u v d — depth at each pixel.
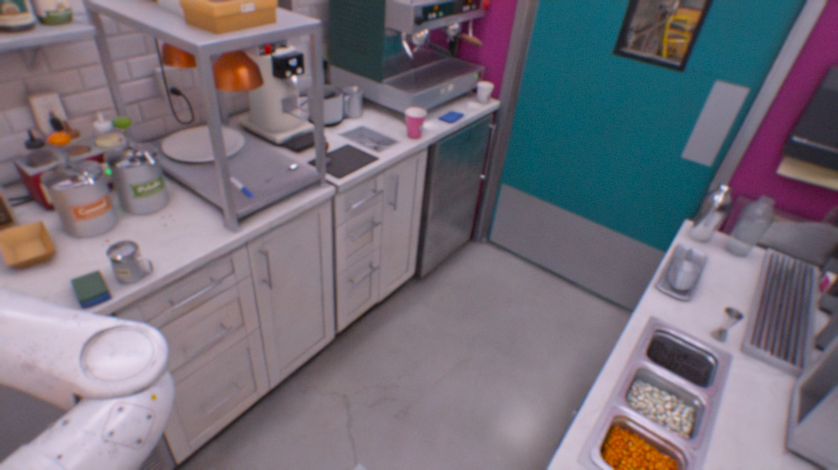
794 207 1.896
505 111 2.496
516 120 2.522
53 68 1.495
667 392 1.135
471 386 2.145
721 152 2.003
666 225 2.276
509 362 2.271
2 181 1.512
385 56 2.097
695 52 1.907
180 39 1.149
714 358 1.194
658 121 2.100
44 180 1.263
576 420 1.018
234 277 1.504
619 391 1.085
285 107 1.849
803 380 1.083
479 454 1.893
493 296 2.626
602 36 2.090
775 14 1.710
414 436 1.932
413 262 2.497
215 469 1.764
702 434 1.010
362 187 1.864
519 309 2.562
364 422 1.963
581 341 2.415
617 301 2.620
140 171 1.391
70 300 1.169
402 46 2.161
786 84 1.746
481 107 2.395
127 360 0.530
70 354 0.509
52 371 0.497
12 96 1.442
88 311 1.146
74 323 0.530
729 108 1.917
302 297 1.850
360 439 1.903
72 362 0.506
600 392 1.080
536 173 2.586
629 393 1.121
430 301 2.555
